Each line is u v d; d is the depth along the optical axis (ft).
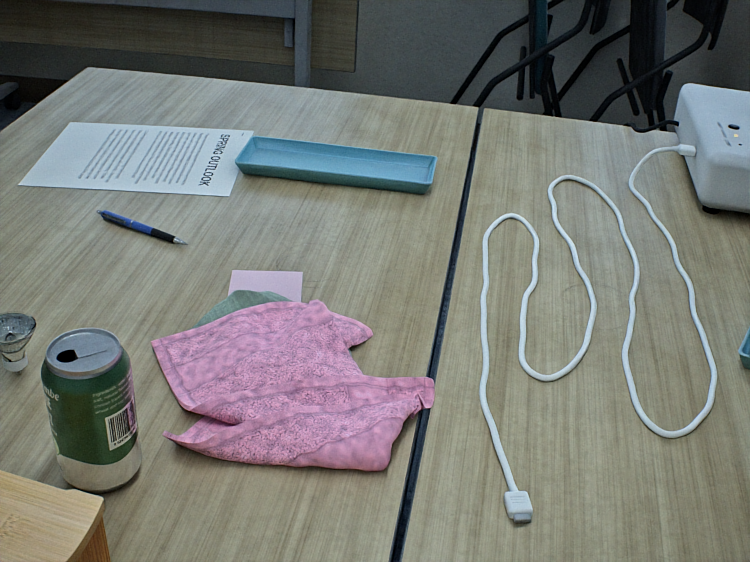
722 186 3.708
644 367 2.860
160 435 2.462
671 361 2.895
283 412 2.421
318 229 3.517
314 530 2.204
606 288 3.263
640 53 8.279
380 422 2.412
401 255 3.381
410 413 2.521
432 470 2.410
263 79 10.404
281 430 2.390
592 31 7.822
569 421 2.613
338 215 3.626
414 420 2.582
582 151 4.344
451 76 10.015
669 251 3.532
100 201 3.621
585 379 2.790
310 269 3.259
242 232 3.464
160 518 2.202
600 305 3.162
